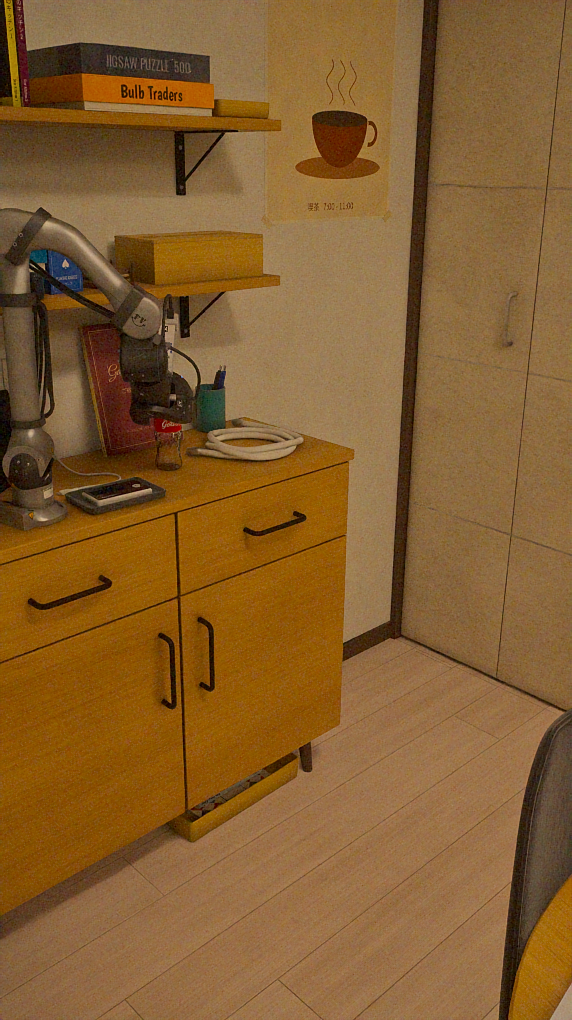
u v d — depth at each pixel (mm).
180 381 1626
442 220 2334
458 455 2475
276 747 1987
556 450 2251
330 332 2278
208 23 1811
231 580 1756
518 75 2093
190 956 1672
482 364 2349
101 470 1755
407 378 2509
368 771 2185
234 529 1726
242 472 1752
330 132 2104
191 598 1696
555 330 2176
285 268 2120
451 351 2410
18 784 1534
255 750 1941
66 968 1645
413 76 2243
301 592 1909
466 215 2280
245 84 1909
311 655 1987
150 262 1687
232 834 1976
